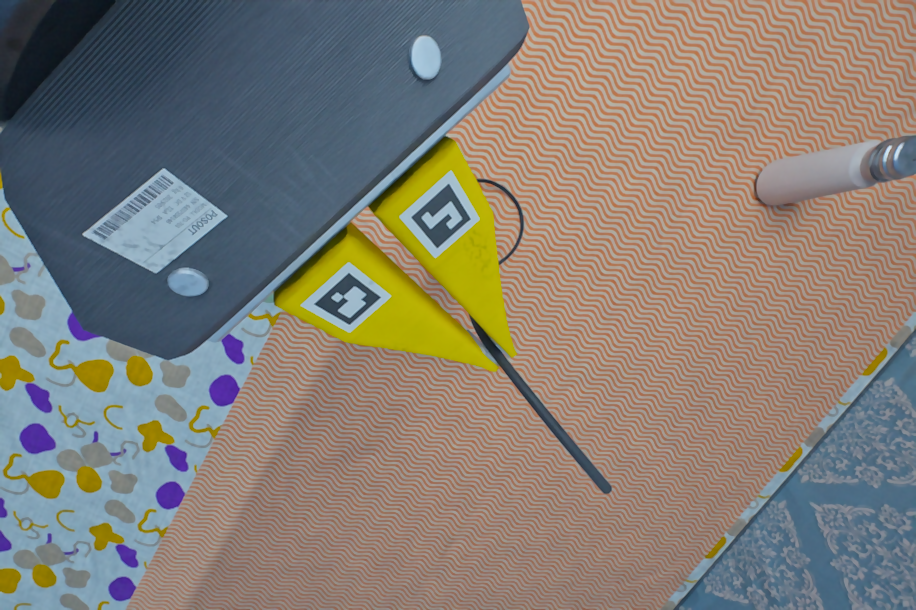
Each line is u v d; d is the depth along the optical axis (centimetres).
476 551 43.9
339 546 42.7
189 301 5.3
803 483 42.4
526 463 41.6
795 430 42.7
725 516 44.9
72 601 42.4
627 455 42.2
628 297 38.0
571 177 35.0
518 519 43.3
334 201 5.3
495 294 9.8
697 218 36.5
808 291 38.9
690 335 39.3
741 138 35.1
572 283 37.3
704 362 40.1
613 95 33.6
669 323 38.8
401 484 41.3
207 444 39.0
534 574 45.2
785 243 37.6
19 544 40.4
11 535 40.1
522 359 38.8
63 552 40.9
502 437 40.7
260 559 42.5
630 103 33.8
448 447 40.6
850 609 34.3
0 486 38.8
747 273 38.1
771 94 34.3
